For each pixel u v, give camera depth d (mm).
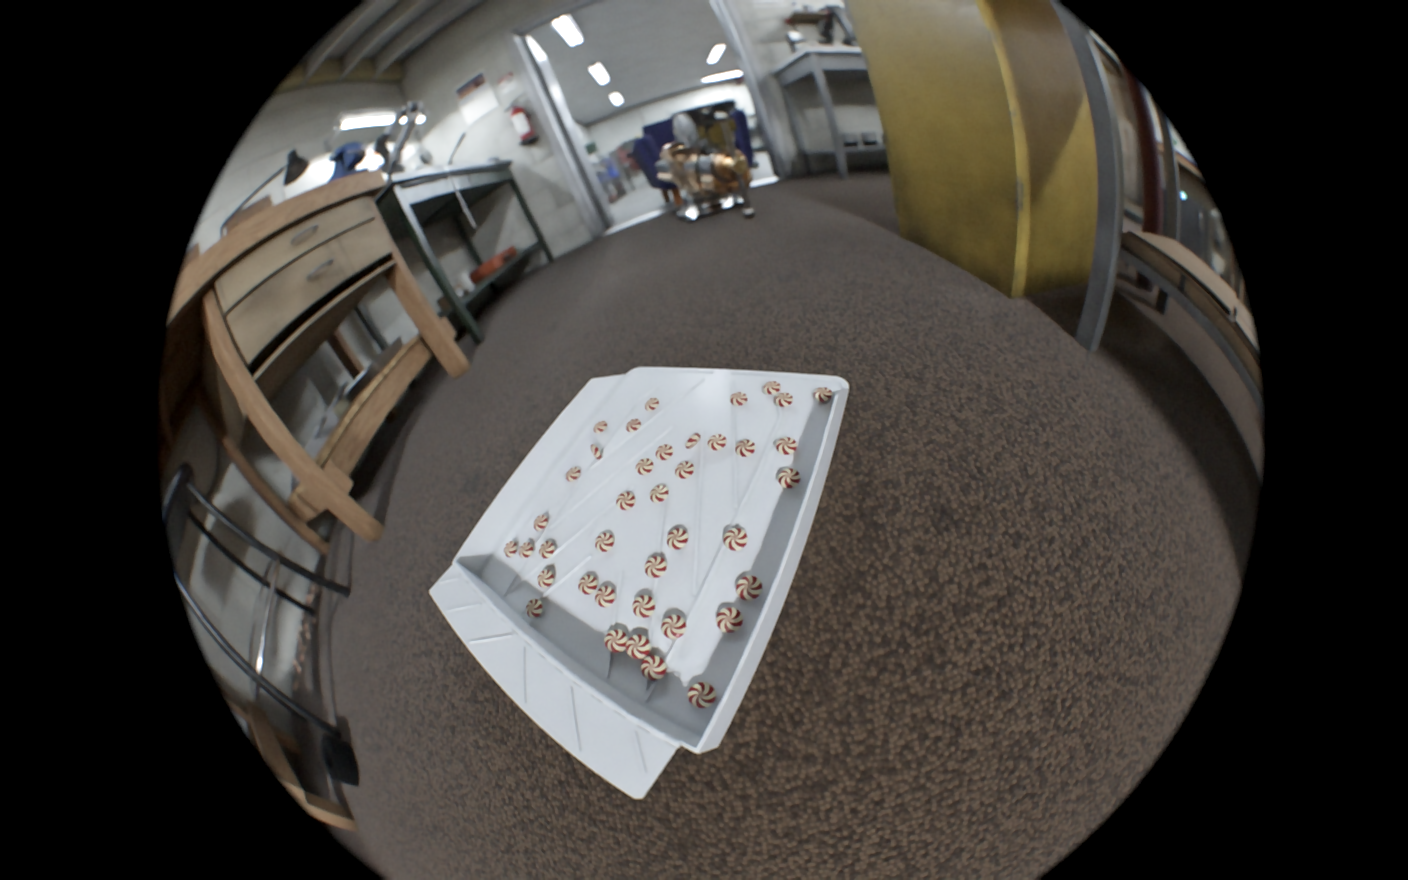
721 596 308
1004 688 157
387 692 271
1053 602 180
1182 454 138
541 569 386
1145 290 331
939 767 135
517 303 1571
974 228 490
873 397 423
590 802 177
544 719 197
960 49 198
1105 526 187
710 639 281
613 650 282
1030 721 121
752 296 723
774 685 237
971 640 201
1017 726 125
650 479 440
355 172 426
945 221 570
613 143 7676
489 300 2177
